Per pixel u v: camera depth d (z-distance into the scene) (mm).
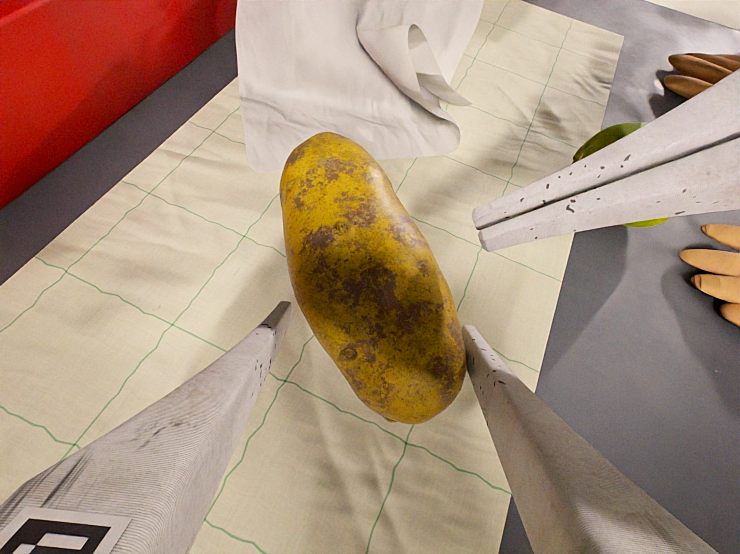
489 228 128
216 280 225
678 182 110
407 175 281
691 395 224
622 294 252
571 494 72
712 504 197
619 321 242
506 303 239
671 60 382
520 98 338
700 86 350
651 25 424
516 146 308
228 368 97
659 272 264
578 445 86
